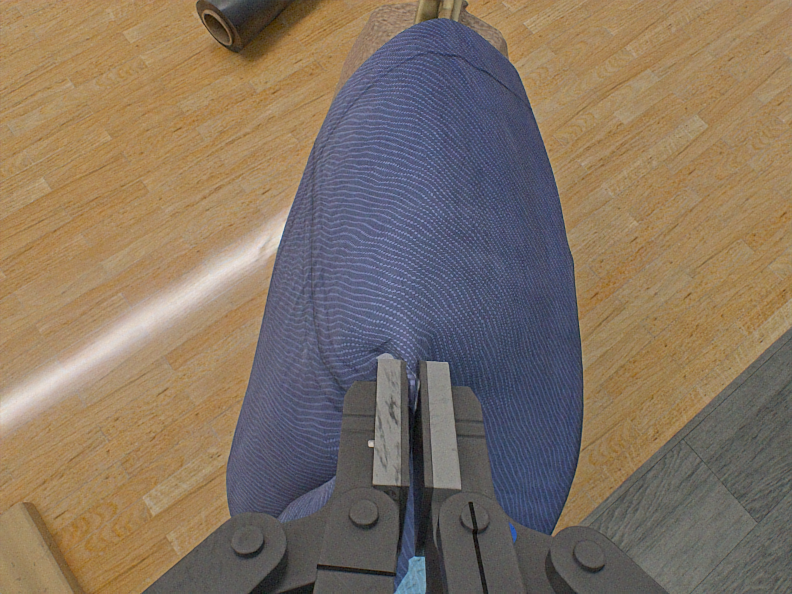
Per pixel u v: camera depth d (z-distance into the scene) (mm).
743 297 378
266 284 361
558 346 198
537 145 219
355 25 430
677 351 363
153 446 326
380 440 117
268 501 210
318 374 165
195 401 336
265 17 401
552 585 98
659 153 410
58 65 403
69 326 345
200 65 410
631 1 453
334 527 99
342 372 153
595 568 95
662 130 416
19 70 400
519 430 183
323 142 214
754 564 1042
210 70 409
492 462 177
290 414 184
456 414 129
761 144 417
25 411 328
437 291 153
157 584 90
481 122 192
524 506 196
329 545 97
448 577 94
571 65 430
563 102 419
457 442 123
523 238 191
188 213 373
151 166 382
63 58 405
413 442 141
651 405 351
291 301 200
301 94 408
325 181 197
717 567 1036
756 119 424
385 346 144
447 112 184
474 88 195
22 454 321
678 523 1056
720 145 415
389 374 132
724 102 427
